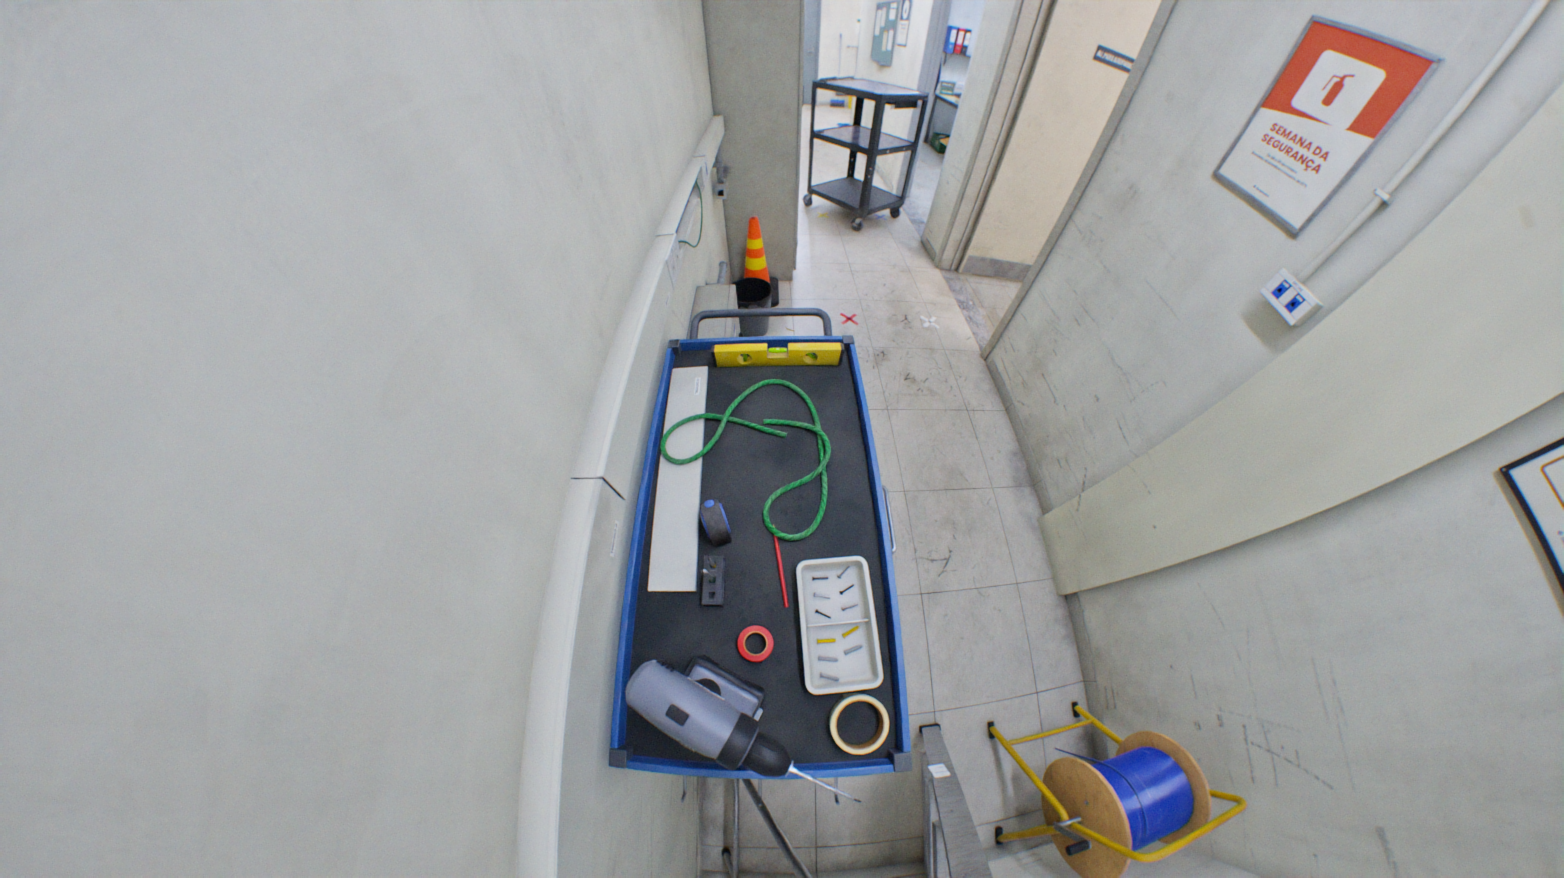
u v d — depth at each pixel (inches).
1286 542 17.61
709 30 41.41
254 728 2.90
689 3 31.12
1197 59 16.56
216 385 3.08
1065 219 43.94
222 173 2.37
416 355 7.92
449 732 7.68
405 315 7.39
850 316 82.24
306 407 4.92
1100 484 41.58
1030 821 32.66
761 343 32.76
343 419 5.84
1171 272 28.69
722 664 20.15
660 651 20.54
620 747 17.11
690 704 12.23
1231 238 20.58
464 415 9.95
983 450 63.10
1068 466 50.19
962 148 69.57
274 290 3.93
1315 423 14.70
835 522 24.56
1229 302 22.39
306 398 4.91
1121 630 36.76
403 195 6.54
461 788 7.41
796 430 28.43
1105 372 41.55
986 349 72.99
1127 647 35.21
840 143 85.96
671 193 32.67
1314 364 14.39
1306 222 12.99
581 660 13.29
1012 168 64.11
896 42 89.67
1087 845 18.30
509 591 11.73
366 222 5.69
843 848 33.78
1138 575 35.34
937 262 92.43
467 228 9.14
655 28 22.11
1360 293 9.85
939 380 71.84
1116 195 33.80
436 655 7.95
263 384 3.97
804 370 31.58
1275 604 17.80
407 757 6.06
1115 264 36.86
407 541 7.58
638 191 23.94
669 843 24.34
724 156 61.87
